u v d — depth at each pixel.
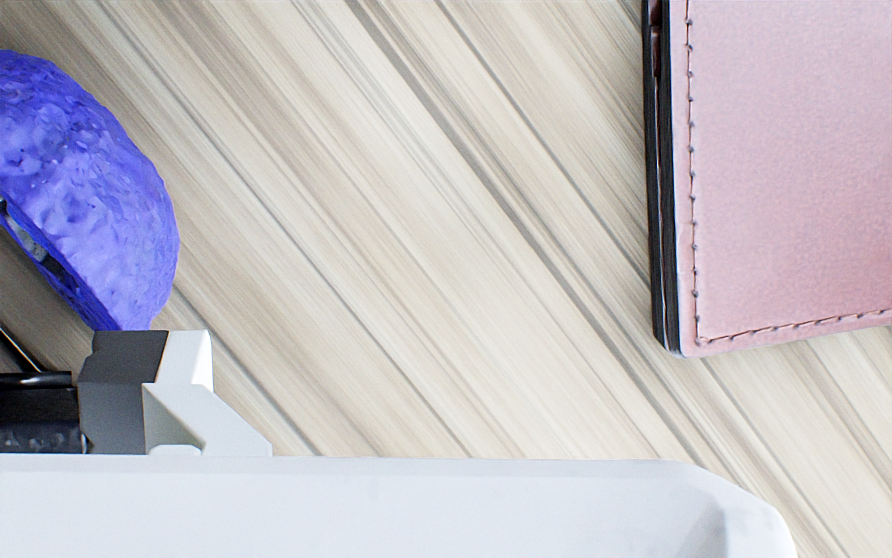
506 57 0.349
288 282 0.344
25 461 0.196
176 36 0.327
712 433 0.382
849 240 0.367
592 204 0.361
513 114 0.352
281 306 0.345
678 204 0.353
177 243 0.306
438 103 0.346
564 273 0.363
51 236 0.282
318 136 0.340
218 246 0.338
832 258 0.367
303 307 0.346
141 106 0.328
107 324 0.303
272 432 0.350
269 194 0.339
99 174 0.289
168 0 0.325
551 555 0.181
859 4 0.356
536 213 0.358
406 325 0.354
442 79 0.345
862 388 0.392
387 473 0.194
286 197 0.340
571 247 0.362
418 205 0.349
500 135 0.352
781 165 0.358
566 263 0.362
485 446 0.365
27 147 0.283
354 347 0.352
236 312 0.342
